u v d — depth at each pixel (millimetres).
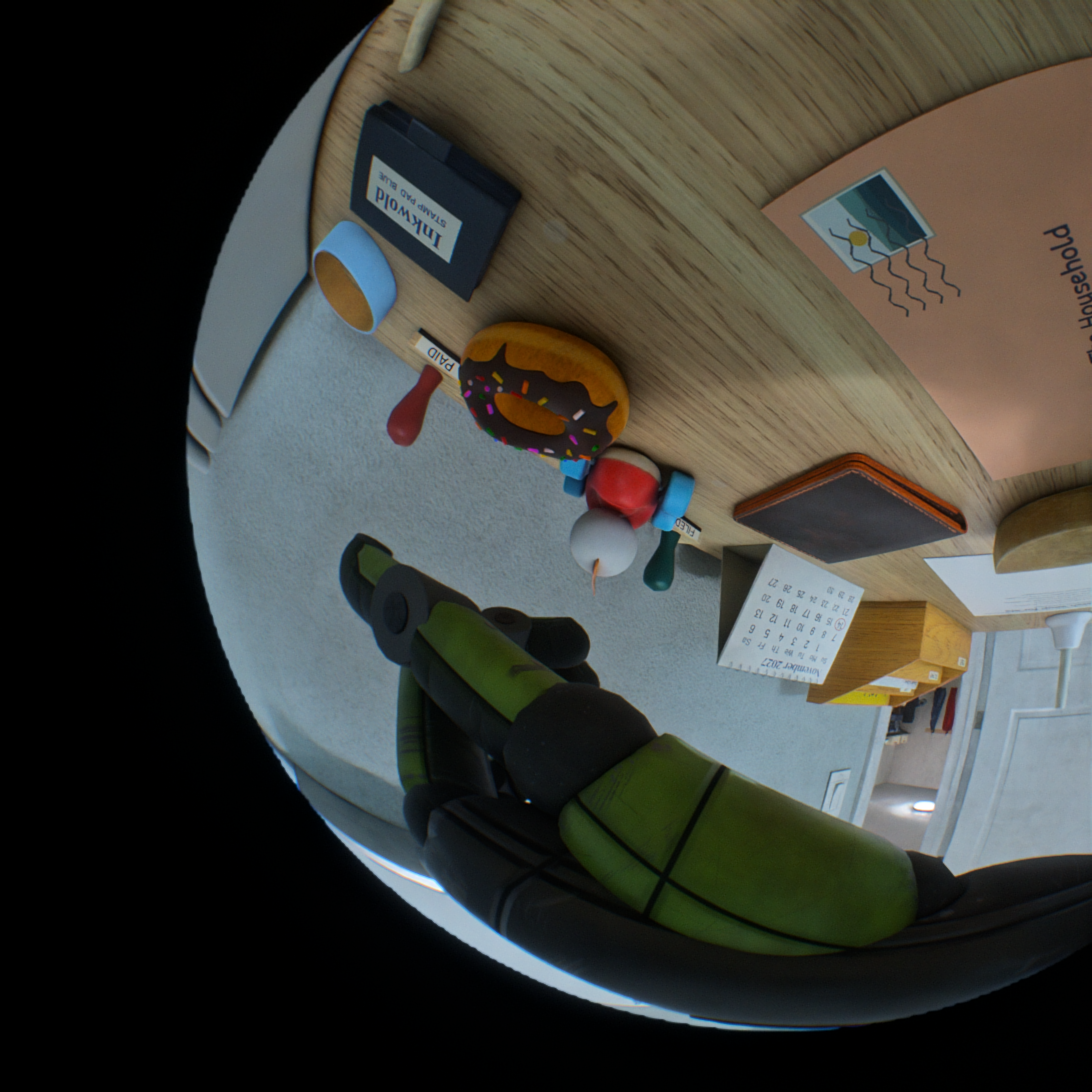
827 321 155
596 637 367
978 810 1113
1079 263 101
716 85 82
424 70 55
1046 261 105
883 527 275
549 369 168
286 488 146
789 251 131
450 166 91
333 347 194
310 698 103
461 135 90
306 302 161
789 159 101
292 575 135
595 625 370
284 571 128
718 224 126
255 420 115
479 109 81
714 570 504
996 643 1547
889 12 55
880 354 163
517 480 339
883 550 308
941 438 202
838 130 90
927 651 478
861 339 159
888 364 167
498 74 70
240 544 81
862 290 135
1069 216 89
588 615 367
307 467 169
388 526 231
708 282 149
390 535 231
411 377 263
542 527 351
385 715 170
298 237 93
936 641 506
